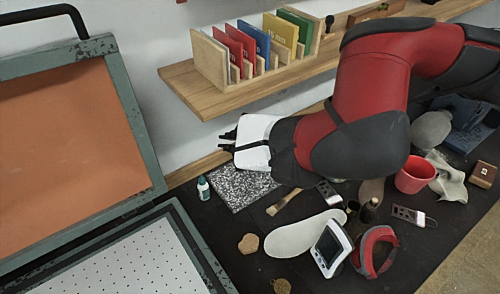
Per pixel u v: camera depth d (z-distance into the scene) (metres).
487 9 1.331
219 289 0.596
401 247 0.817
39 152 0.583
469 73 0.346
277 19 0.701
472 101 0.960
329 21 0.816
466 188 0.971
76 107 0.586
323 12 0.962
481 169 0.998
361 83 0.322
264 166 0.461
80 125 0.609
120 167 0.701
